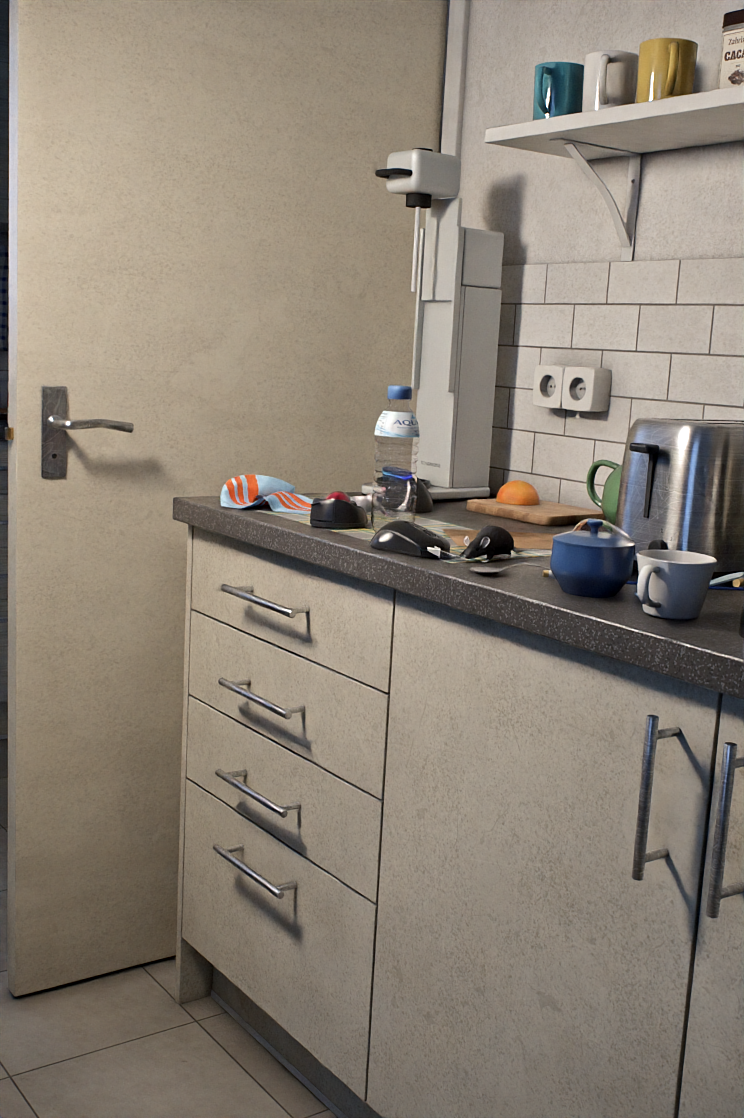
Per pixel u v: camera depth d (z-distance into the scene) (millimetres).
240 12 2120
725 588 1471
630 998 1309
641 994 1296
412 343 2448
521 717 1424
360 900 1718
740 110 1617
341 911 1760
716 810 1201
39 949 2208
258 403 2272
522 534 1826
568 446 2161
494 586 1415
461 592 1452
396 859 1642
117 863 2269
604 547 1355
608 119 1755
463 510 2079
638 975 1298
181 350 2165
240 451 2268
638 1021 1302
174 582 2236
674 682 1235
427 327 2209
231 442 2254
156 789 2289
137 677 2226
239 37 2127
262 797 1844
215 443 2235
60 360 2044
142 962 2336
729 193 1862
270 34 2159
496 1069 1498
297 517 1883
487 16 2276
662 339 1975
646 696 1266
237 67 2134
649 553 1327
